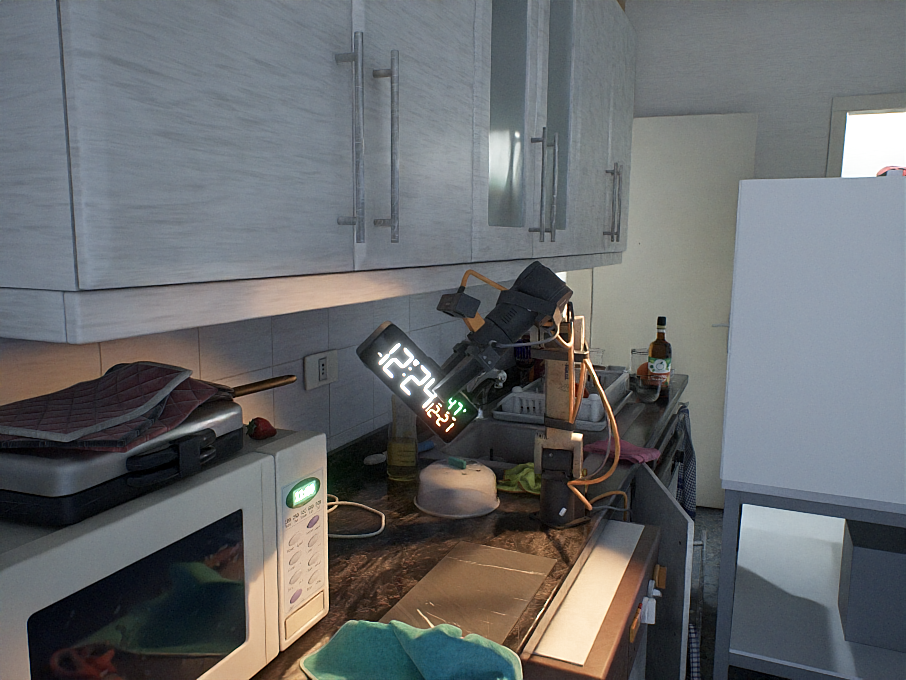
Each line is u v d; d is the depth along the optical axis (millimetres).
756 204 1978
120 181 660
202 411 862
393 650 932
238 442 905
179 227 729
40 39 627
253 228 833
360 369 1759
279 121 863
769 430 2038
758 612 2389
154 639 761
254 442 965
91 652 688
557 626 1137
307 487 969
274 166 860
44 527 681
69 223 641
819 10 3579
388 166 1113
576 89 2102
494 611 1077
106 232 651
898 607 2157
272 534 909
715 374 3829
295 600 962
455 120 1332
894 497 1934
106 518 693
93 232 642
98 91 634
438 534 1361
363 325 1759
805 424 1999
